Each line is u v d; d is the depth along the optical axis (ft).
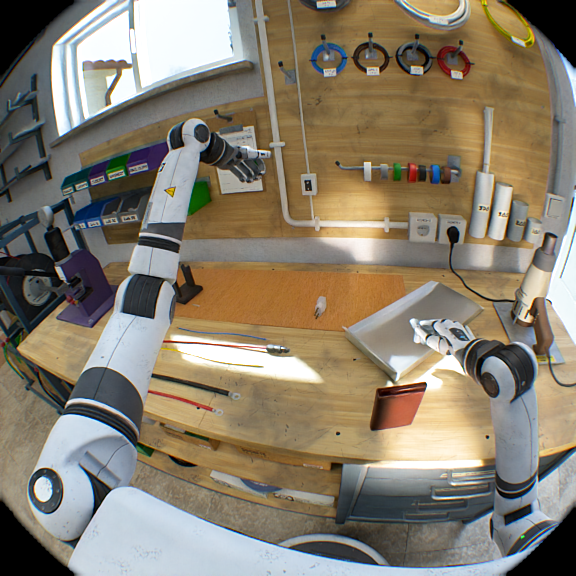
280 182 2.712
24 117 2.831
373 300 2.458
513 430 0.841
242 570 0.265
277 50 2.001
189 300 2.757
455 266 2.861
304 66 2.054
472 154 2.113
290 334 2.235
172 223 1.389
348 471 1.623
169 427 2.652
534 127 1.714
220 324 2.429
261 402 1.721
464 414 1.409
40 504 0.352
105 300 2.905
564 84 1.237
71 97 2.875
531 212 2.192
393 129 2.213
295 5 1.685
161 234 1.355
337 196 2.728
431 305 2.291
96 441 0.640
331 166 2.567
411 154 2.299
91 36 2.328
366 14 1.618
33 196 3.831
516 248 2.512
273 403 1.707
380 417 1.367
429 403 1.534
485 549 1.999
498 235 2.300
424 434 1.369
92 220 3.066
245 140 2.560
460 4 1.187
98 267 2.780
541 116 1.611
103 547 0.259
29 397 5.054
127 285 1.266
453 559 2.090
